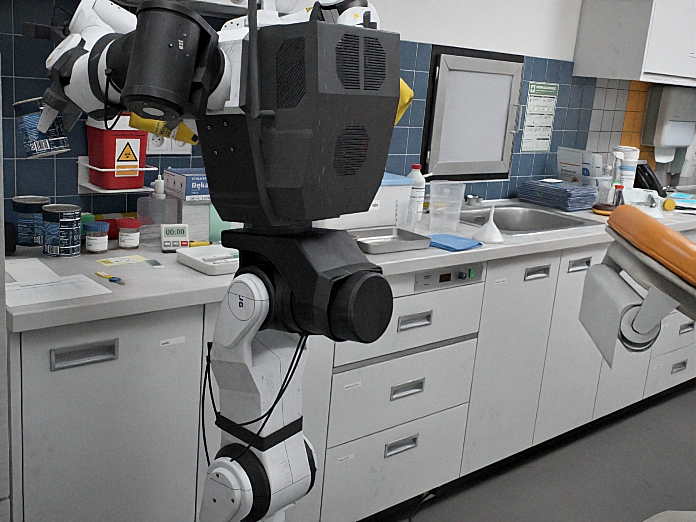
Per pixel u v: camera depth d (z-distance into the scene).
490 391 2.553
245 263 1.358
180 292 1.653
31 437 1.528
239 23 1.728
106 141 1.952
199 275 1.780
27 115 1.577
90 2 1.473
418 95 2.824
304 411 2.008
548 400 2.813
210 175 1.258
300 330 1.277
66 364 1.543
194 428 1.787
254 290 1.255
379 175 1.280
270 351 1.374
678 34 3.308
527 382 2.690
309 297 1.210
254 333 1.292
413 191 2.630
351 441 2.158
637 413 3.428
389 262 2.061
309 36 1.097
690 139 4.019
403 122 2.806
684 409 3.517
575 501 2.654
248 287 1.261
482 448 2.601
